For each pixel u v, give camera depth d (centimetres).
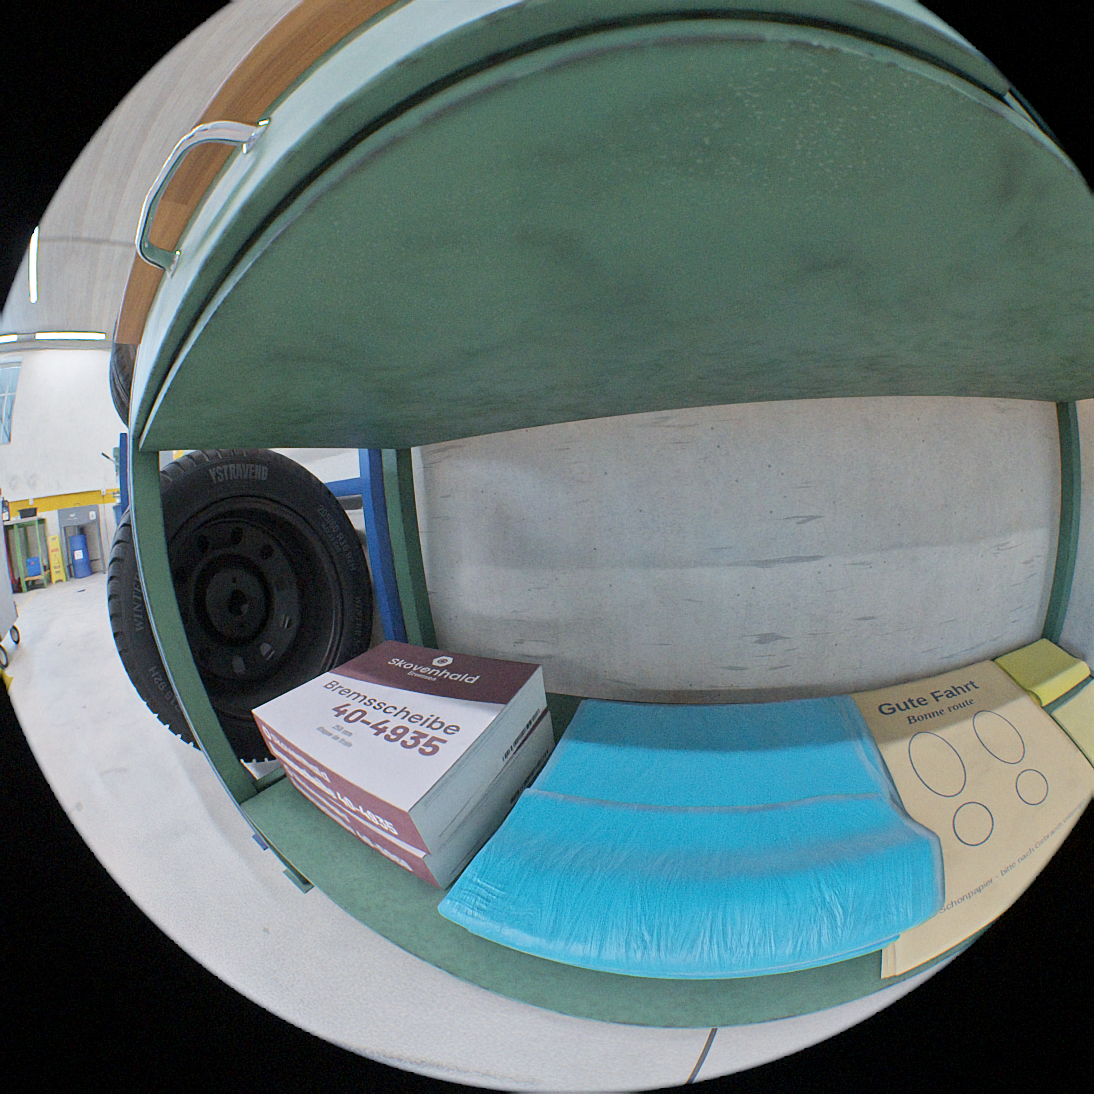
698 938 10.9
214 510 45.6
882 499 46.4
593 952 11.2
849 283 12.4
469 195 7.9
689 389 37.8
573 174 7.5
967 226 5.2
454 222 9.0
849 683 49.1
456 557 73.5
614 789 30.6
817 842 17.1
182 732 28.4
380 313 14.0
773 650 54.1
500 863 20.0
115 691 44.4
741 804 25.0
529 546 67.6
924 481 43.2
